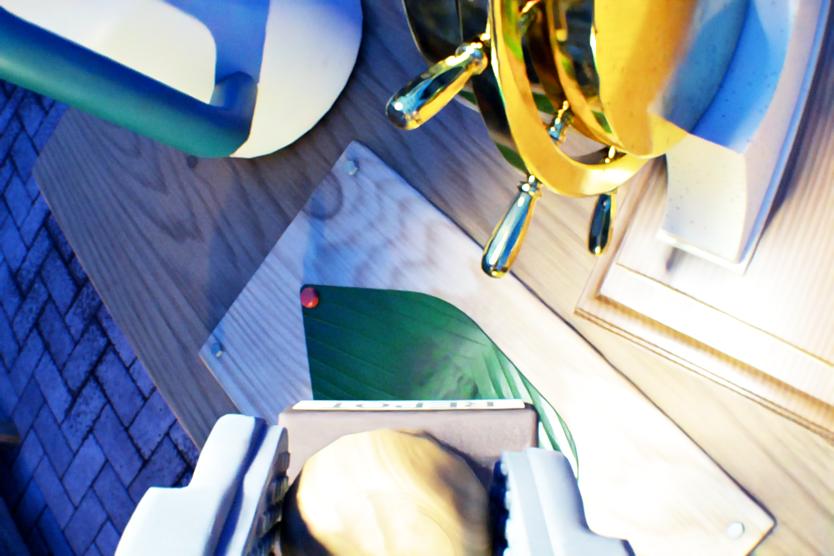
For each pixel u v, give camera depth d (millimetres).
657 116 197
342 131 424
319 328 394
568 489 105
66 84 248
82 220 535
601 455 311
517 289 346
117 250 506
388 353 371
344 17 405
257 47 363
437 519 95
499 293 350
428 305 365
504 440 147
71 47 246
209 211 466
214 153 316
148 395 1784
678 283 277
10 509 2040
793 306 252
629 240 290
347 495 96
